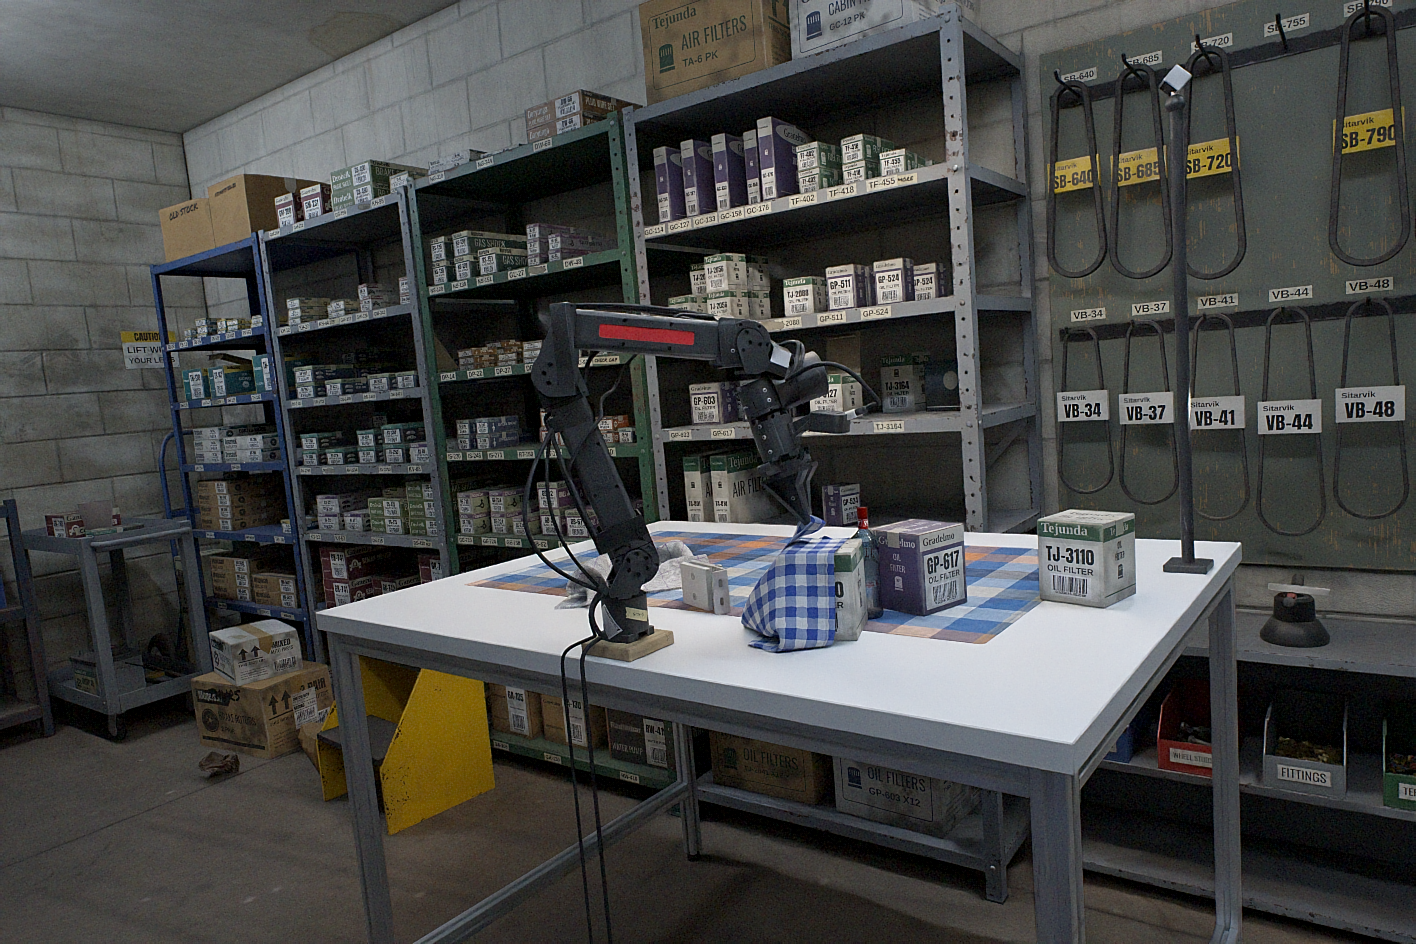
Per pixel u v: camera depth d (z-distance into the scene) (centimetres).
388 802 268.6
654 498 255.7
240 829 281.6
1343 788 182.3
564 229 286.0
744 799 251.4
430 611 155.9
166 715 397.9
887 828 229.2
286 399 360.8
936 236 246.5
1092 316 224.5
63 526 387.6
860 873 228.2
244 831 280.0
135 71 379.4
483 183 307.5
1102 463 227.9
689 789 237.9
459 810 282.0
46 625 419.0
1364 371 194.6
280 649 348.4
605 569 154.5
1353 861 205.2
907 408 236.2
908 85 238.3
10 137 408.7
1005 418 214.1
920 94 241.5
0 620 369.2
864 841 243.4
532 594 162.4
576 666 122.1
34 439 415.6
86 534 378.1
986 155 235.9
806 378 121.2
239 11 331.6
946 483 254.4
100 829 290.0
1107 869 211.4
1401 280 188.9
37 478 416.4
